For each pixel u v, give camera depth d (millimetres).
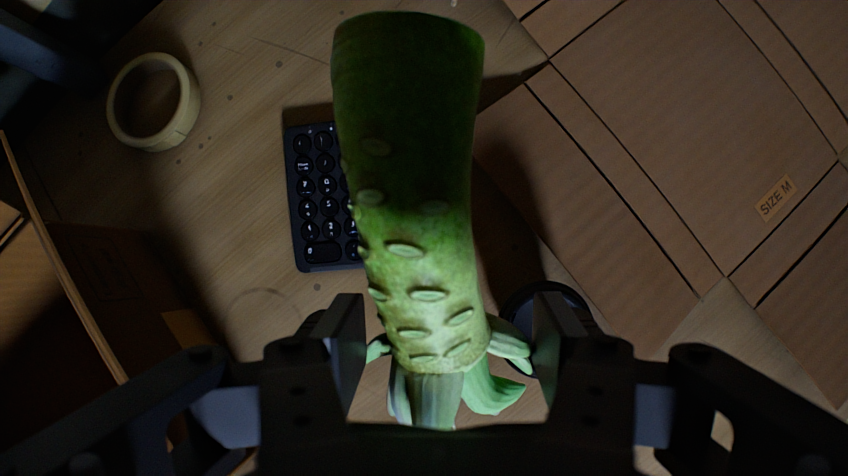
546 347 125
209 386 93
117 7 449
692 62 425
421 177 101
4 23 313
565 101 429
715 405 81
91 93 456
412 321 116
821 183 413
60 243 323
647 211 422
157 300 403
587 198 415
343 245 436
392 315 117
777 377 416
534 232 434
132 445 74
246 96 453
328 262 441
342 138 106
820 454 58
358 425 78
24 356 461
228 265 451
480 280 436
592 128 428
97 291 333
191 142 456
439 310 114
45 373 459
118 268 376
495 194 437
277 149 450
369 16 95
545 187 410
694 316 423
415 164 100
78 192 464
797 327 395
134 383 86
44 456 61
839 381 372
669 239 420
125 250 402
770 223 417
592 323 127
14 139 483
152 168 458
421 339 118
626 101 428
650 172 426
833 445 59
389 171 101
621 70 429
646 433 95
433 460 68
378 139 99
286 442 62
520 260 434
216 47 457
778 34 414
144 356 340
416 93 97
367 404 440
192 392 89
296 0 453
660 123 426
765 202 417
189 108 438
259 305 448
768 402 73
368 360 159
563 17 430
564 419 66
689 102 424
